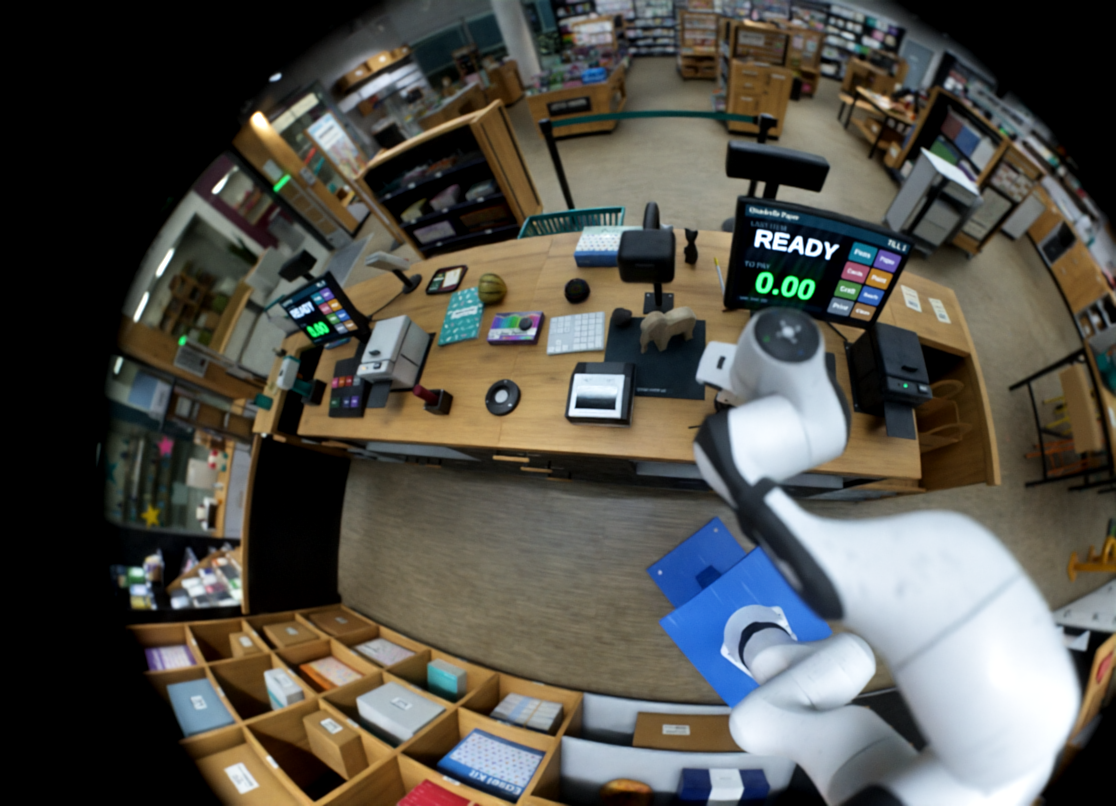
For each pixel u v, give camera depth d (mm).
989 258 1699
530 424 740
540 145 2521
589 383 656
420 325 862
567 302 805
